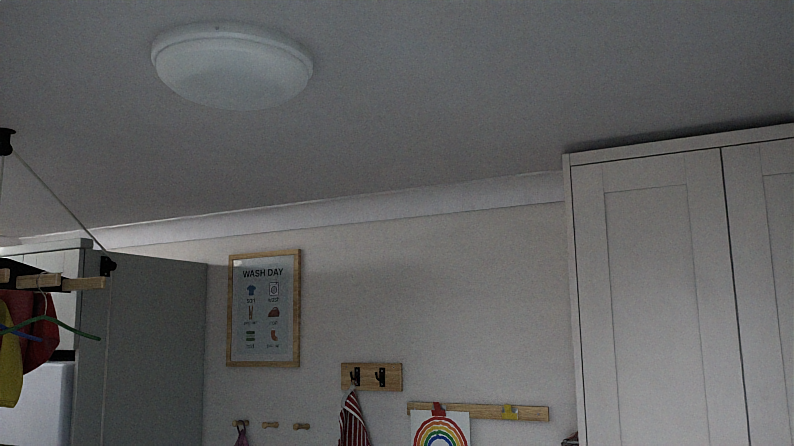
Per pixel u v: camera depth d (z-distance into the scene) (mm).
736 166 1560
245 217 2626
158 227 2839
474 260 2195
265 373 2521
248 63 1072
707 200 1579
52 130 1574
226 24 1044
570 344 2013
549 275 2072
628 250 1650
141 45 1125
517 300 2108
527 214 2133
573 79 1306
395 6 1005
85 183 2113
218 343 2648
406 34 1099
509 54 1184
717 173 1577
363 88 1337
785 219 1502
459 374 2163
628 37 1123
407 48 1153
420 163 1930
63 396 2139
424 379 2217
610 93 1386
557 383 2014
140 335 2395
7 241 3188
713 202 1572
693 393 1538
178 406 2524
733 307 1522
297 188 2231
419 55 1183
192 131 1598
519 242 2132
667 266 1603
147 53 1157
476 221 2211
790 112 1526
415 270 2290
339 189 2256
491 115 1514
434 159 1888
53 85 1296
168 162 1876
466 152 1820
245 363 2547
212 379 2636
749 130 1560
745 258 1524
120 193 2266
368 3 995
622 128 1627
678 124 1602
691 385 1542
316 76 1271
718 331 1529
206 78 1098
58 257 2250
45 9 998
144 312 2420
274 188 2226
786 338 1469
